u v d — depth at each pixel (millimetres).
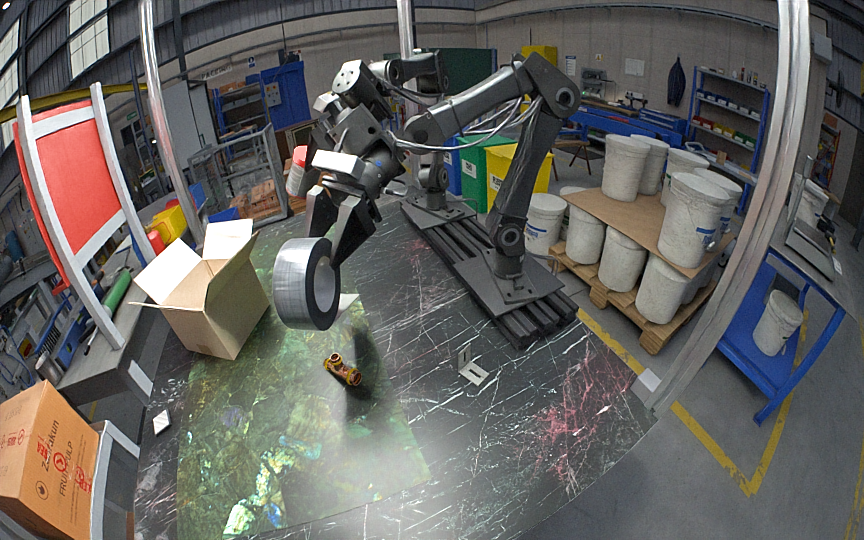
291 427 435
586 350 533
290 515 318
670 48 3043
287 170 2613
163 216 937
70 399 408
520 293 593
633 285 1580
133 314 558
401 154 484
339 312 480
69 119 276
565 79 400
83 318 499
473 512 331
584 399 452
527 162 492
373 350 569
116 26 2789
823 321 1161
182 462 349
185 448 372
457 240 819
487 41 7169
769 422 838
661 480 857
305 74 6310
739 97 2353
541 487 348
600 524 791
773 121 146
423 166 849
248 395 480
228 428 420
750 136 2428
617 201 1711
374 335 602
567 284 1901
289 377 518
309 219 436
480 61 4056
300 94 3884
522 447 401
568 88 409
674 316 1389
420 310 654
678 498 770
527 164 493
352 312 658
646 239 1335
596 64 4535
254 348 576
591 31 4256
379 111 522
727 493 688
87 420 461
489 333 590
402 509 338
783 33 86
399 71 544
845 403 564
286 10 5273
